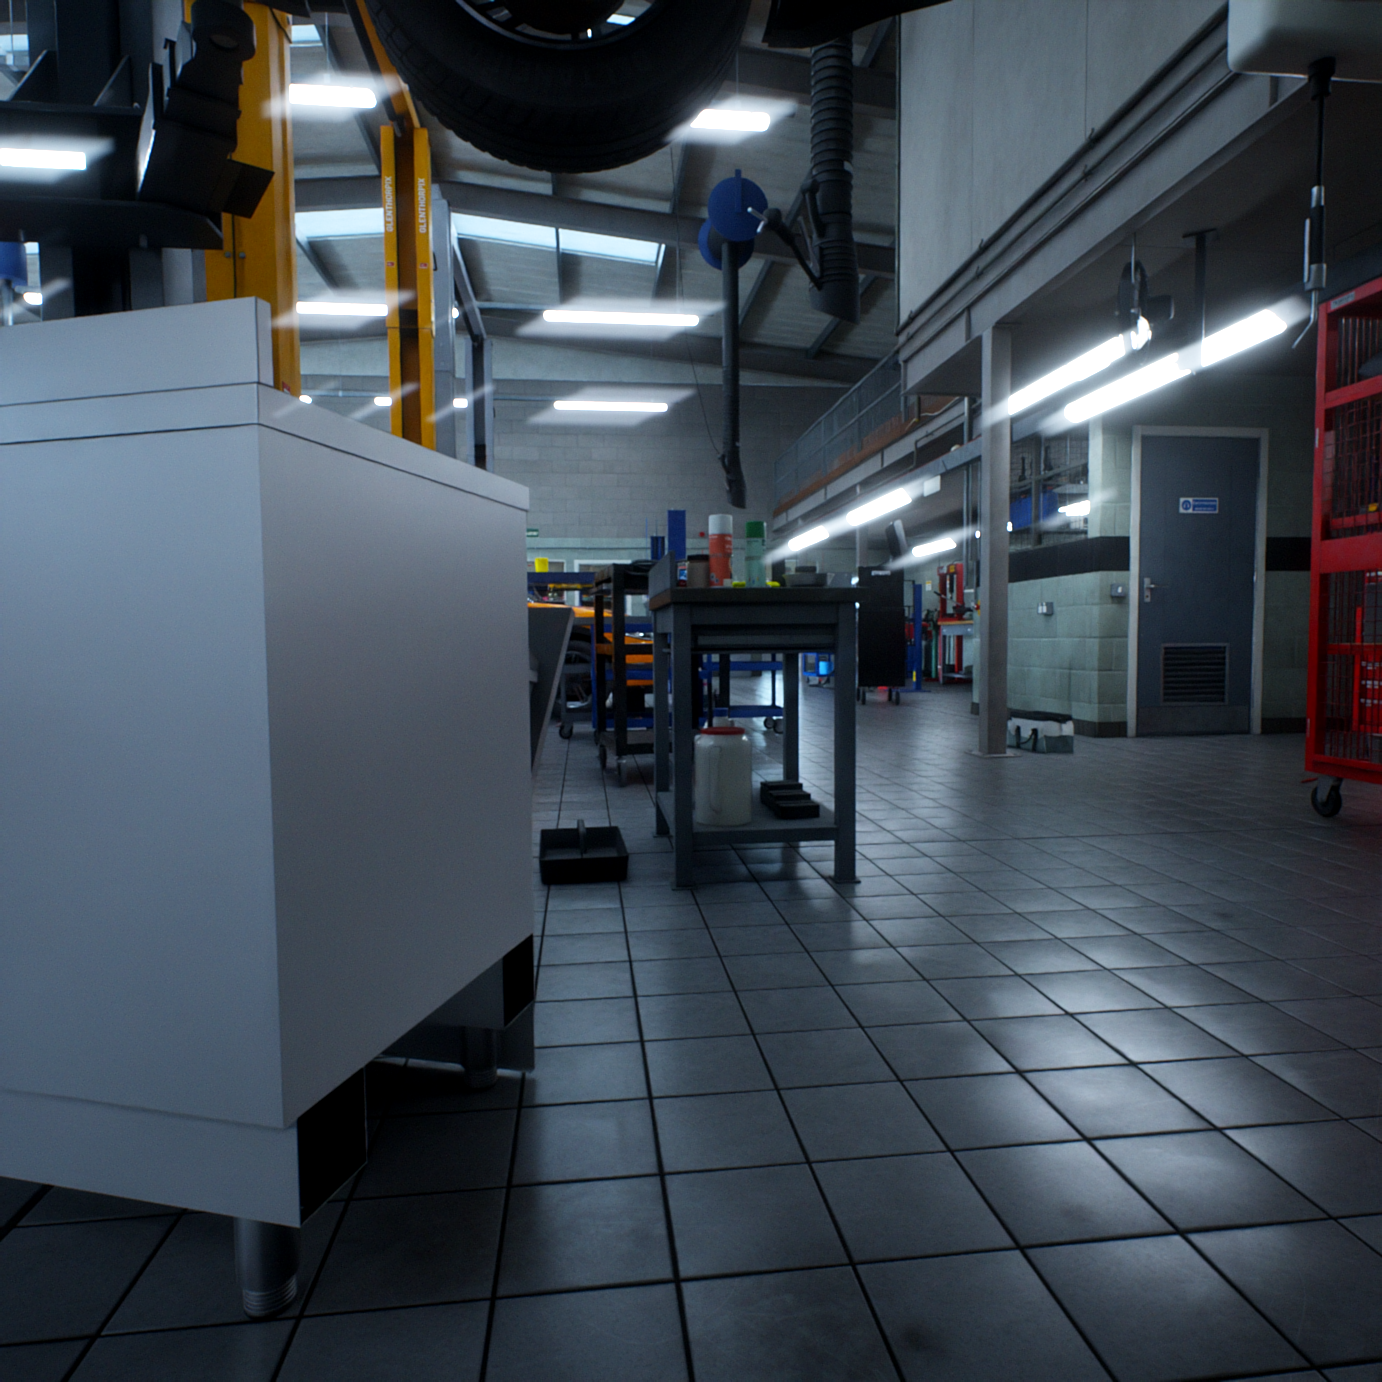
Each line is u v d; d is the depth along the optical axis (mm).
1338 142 3183
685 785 2475
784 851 2919
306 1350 882
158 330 836
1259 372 5984
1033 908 2286
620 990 1777
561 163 1572
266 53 2846
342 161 10494
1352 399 3153
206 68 1454
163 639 856
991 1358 864
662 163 10177
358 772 967
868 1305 936
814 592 2458
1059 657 6498
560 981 1827
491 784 1275
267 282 2884
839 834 2537
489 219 11998
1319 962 1893
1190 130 3418
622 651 4203
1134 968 1873
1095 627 6036
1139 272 4042
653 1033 1583
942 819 3404
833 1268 990
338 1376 850
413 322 5974
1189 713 6114
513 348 15298
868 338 15029
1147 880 2535
